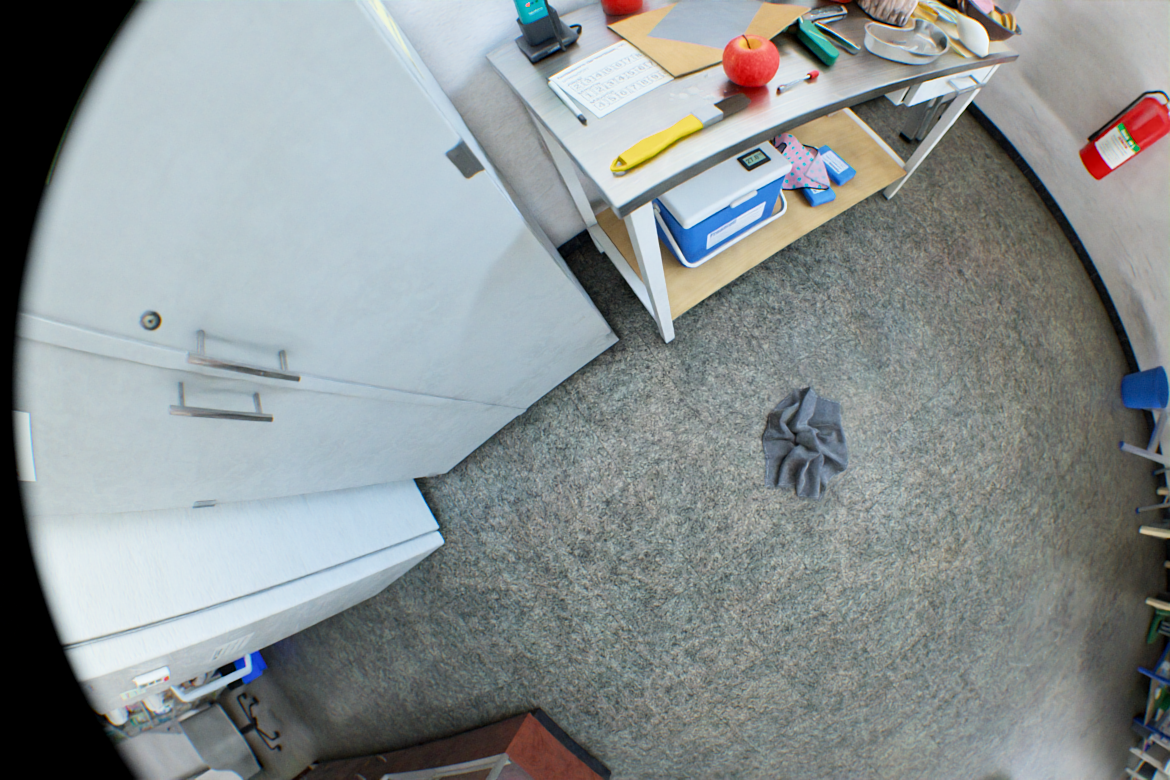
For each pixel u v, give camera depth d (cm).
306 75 11.0
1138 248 89.4
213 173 9.3
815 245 129.2
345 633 112.4
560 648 114.7
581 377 124.7
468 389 77.6
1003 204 132.8
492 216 41.0
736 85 41.9
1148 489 116.2
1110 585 111.0
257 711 96.0
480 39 41.8
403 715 108.0
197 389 18.6
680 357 125.2
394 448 72.9
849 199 110.2
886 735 108.0
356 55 13.0
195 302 14.0
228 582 30.2
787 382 124.2
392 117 20.4
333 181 20.7
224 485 29.9
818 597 116.5
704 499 120.5
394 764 81.4
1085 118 78.9
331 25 9.3
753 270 128.2
